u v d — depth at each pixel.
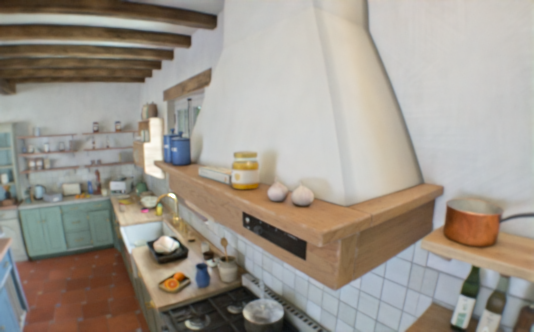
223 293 1.639
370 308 1.023
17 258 3.212
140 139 3.747
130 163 4.428
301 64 0.769
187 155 1.197
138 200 3.738
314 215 0.527
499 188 0.638
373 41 0.923
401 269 0.906
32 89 3.472
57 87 3.714
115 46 2.436
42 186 3.584
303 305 1.373
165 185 3.409
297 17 0.815
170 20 1.725
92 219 3.818
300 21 0.800
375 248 0.594
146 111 3.439
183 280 1.749
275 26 0.910
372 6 0.908
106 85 4.196
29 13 1.218
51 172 3.806
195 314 1.422
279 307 1.337
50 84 3.637
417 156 0.847
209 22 1.888
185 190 1.216
